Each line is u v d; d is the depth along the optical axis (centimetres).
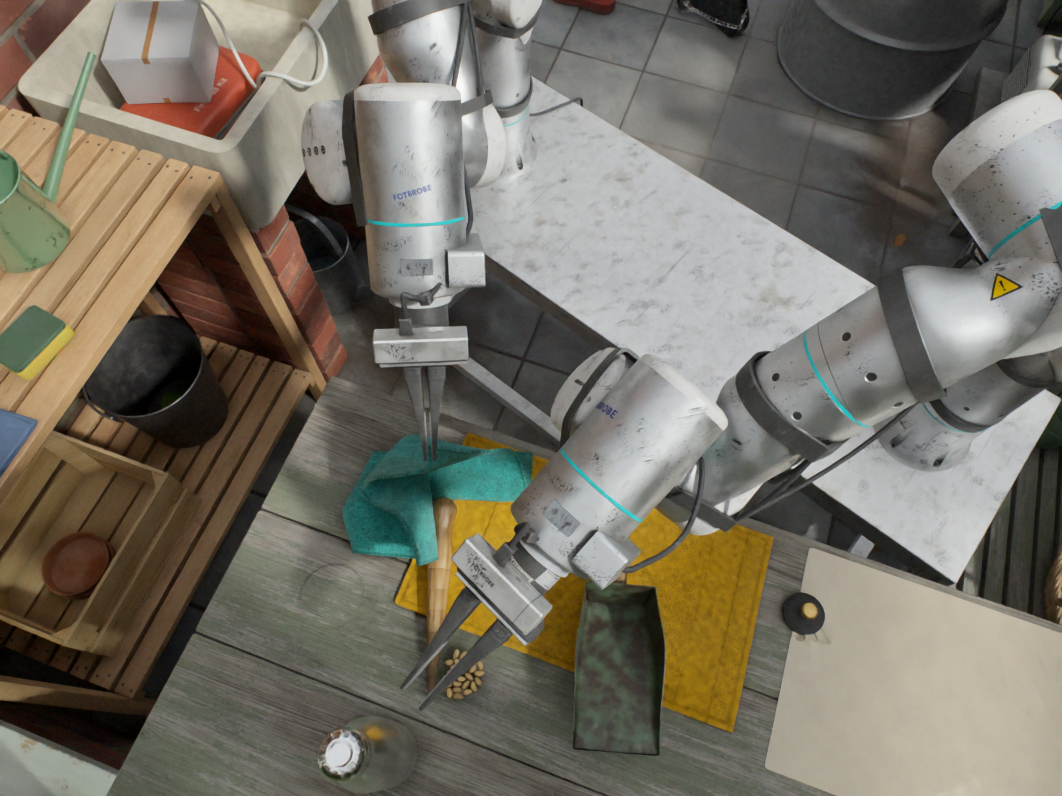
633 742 82.3
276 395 180.1
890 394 62.0
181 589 159.8
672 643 91.3
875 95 240.1
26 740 107.1
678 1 267.1
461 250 71.3
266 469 192.6
